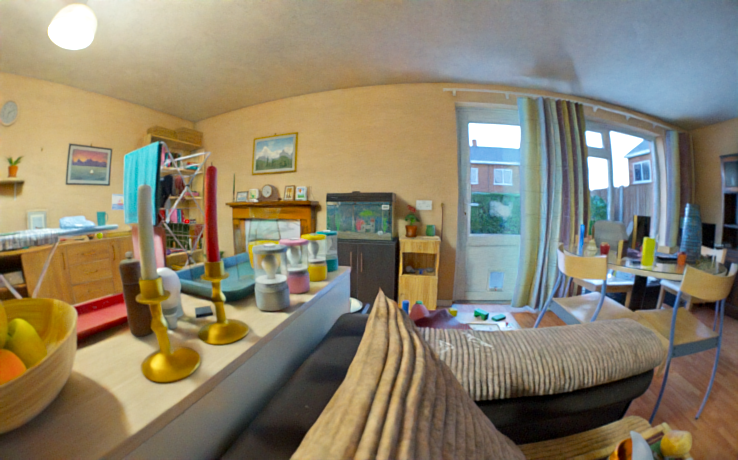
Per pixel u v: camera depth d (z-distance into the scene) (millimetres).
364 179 2435
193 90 1994
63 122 1034
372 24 1363
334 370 344
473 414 209
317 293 568
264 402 327
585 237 1800
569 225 1823
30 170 760
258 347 333
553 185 1879
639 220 990
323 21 1312
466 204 2319
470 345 509
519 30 1192
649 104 1383
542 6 893
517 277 2107
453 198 2267
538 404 375
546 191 1910
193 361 241
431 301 2068
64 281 1003
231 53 1529
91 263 1303
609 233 1117
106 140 1611
